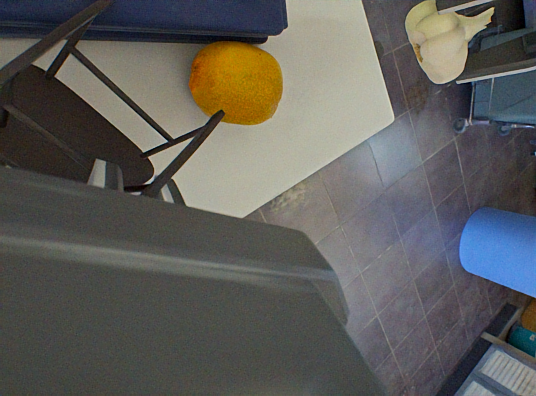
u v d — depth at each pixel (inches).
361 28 11.09
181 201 4.94
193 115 8.48
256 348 2.44
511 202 100.17
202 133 6.08
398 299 76.13
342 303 4.11
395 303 75.73
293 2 9.58
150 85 7.84
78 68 7.04
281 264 3.50
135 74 7.64
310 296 3.39
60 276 2.21
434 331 86.59
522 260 75.23
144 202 3.33
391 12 62.35
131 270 2.56
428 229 78.69
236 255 3.24
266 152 9.79
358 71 11.28
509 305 106.99
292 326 2.84
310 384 2.30
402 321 78.20
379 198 67.81
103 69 7.28
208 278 2.90
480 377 90.53
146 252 2.74
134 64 7.60
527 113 65.13
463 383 90.61
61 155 5.54
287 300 3.14
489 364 92.84
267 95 7.82
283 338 2.66
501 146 92.09
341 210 62.50
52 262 2.28
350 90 11.21
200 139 5.98
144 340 2.07
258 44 9.17
